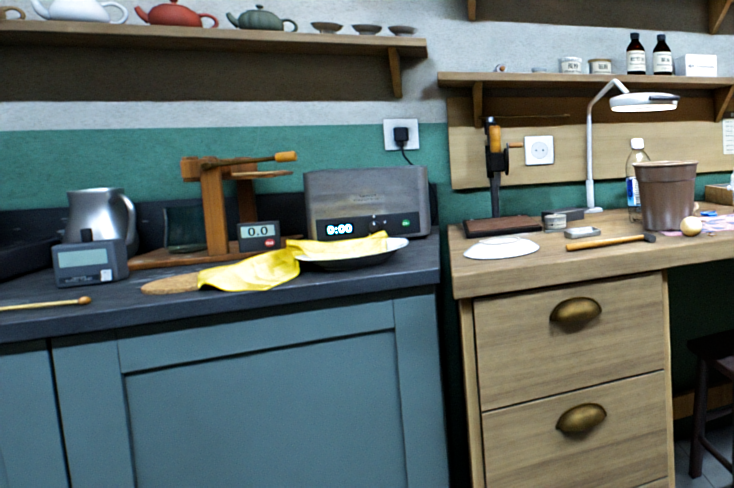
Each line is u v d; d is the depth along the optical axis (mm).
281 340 816
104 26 966
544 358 921
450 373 1425
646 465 1022
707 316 1774
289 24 1225
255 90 1204
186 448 779
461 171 1391
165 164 1143
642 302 998
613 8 1570
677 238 1081
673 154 1662
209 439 790
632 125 1596
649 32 1625
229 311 770
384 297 875
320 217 1083
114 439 737
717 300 1788
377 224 1116
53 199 1071
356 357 869
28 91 1046
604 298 964
